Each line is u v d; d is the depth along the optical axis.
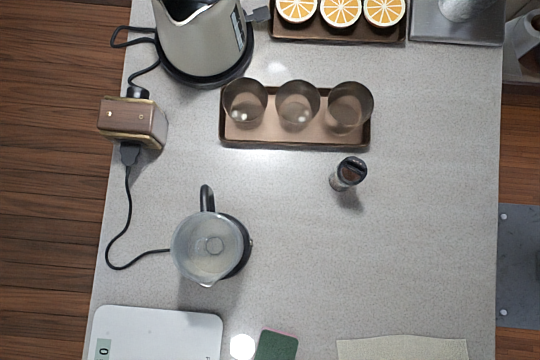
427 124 0.814
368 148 0.809
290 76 0.829
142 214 0.799
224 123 0.814
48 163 1.665
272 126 0.814
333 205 0.797
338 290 0.777
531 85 1.586
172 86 0.829
